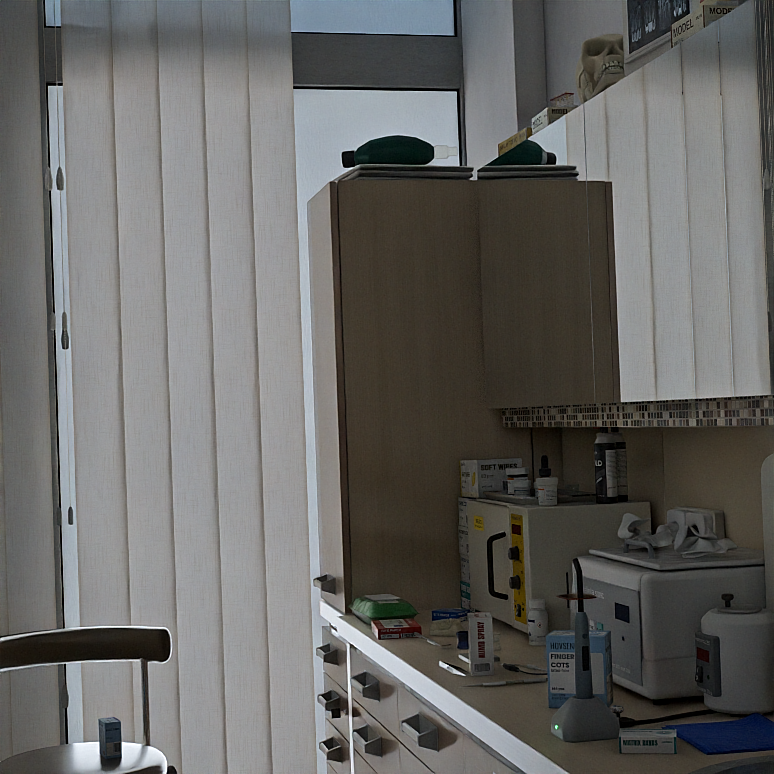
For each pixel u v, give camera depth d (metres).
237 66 3.719
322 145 3.917
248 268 3.707
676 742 1.900
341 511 3.370
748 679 2.096
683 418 2.433
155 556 3.642
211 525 3.667
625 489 2.958
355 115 3.939
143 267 3.658
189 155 3.688
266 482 3.718
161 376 3.650
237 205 3.712
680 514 2.729
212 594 3.664
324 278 3.485
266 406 3.723
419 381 3.418
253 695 3.685
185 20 3.696
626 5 2.668
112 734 3.057
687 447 2.784
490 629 2.523
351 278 3.389
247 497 3.696
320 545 3.655
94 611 3.614
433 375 3.426
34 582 3.577
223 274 3.707
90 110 3.642
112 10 3.669
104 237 3.635
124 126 3.665
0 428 3.557
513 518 2.948
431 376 3.424
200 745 3.656
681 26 2.333
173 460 3.670
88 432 3.623
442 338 3.433
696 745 1.928
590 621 2.411
